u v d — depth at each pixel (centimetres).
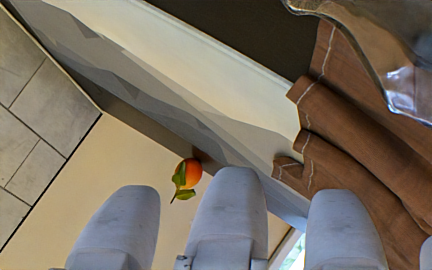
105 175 91.0
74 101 77.1
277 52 28.8
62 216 88.9
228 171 12.1
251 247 9.4
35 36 66.1
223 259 9.2
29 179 78.8
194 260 9.2
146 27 38.2
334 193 11.0
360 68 23.9
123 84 57.7
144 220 11.0
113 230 10.5
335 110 26.3
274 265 164.2
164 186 104.3
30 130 74.4
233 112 41.9
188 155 69.1
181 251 121.9
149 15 35.8
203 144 57.5
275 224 153.2
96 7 41.4
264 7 25.6
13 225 81.2
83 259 10.1
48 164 79.8
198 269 9.0
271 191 55.2
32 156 77.0
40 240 88.2
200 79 40.4
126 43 44.6
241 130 44.5
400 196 25.5
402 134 26.1
